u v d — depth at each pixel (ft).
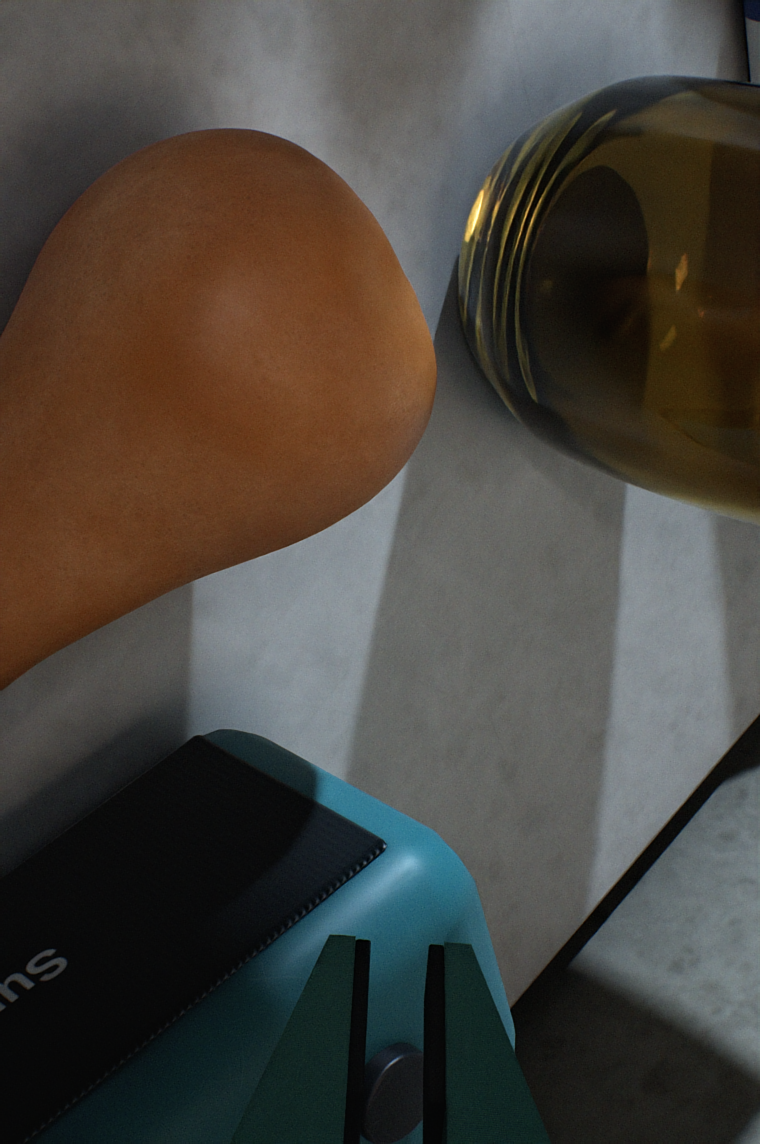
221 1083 1.023
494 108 1.294
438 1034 0.813
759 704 1.711
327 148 1.212
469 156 1.292
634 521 1.520
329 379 0.974
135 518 0.988
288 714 1.335
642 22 1.362
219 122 1.153
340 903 1.083
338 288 0.973
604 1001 1.614
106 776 1.244
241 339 0.955
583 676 1.536
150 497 0.983
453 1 1.243
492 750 1.489
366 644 1.364
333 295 0.971
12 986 1.074
